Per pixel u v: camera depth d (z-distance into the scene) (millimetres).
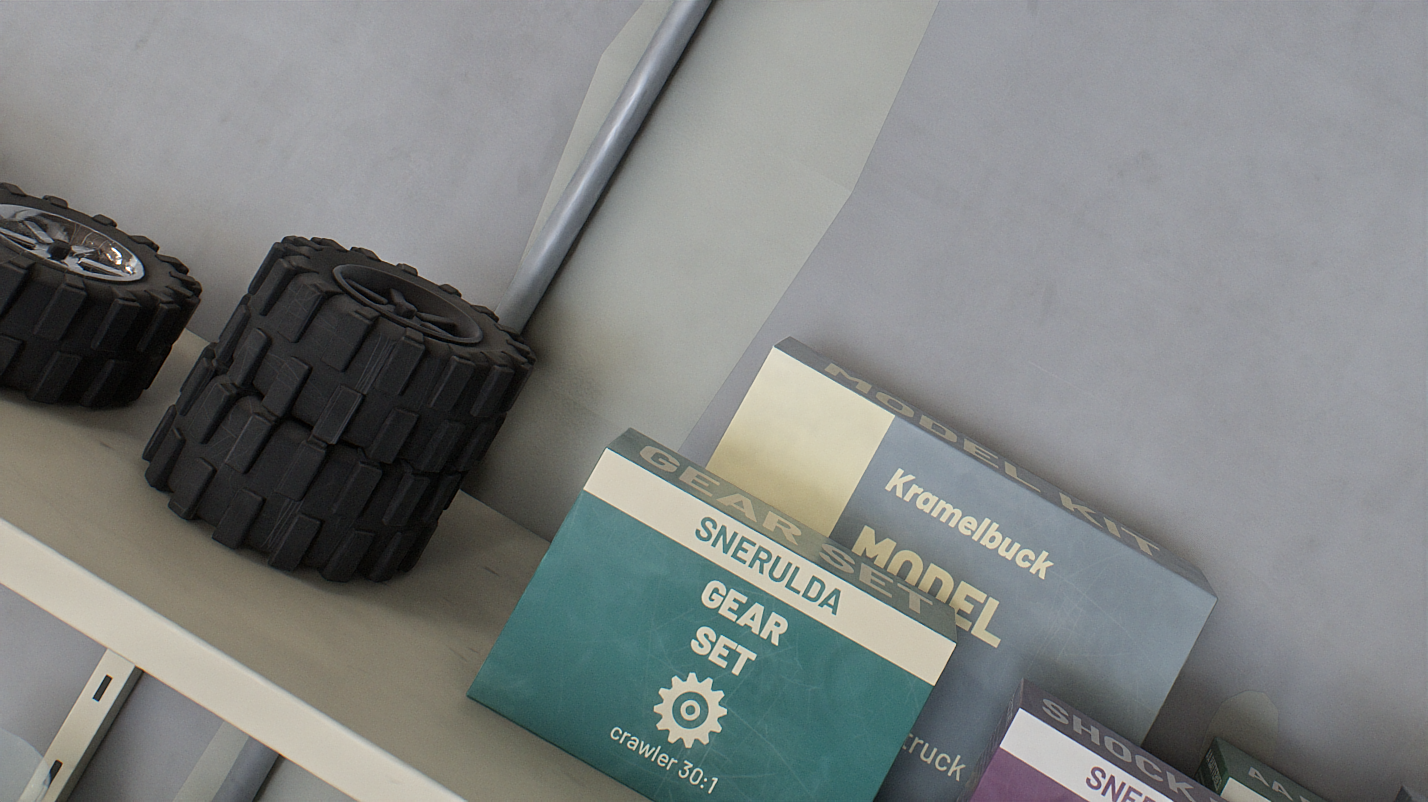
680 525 540
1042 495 648
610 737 533
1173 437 737
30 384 573
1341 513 731
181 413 566
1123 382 741
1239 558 730
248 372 556
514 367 609
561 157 762
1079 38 760
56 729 738
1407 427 734
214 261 761
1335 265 744
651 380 748
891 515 642
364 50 771
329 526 556
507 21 770
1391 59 754
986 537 640
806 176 757
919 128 758
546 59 768
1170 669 632
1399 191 747
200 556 529
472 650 571
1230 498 733
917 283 749
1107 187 752
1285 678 723
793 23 765
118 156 769
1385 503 731
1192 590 635
